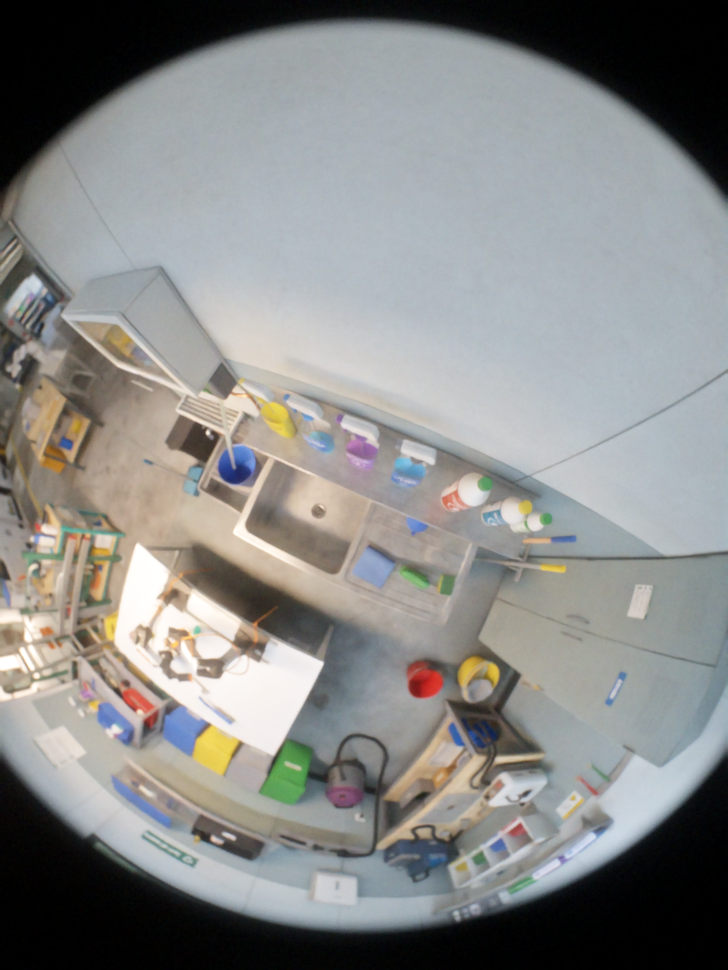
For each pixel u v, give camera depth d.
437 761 1.357
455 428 0.642
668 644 0.376
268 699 1.163
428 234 0.223
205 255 0.339
